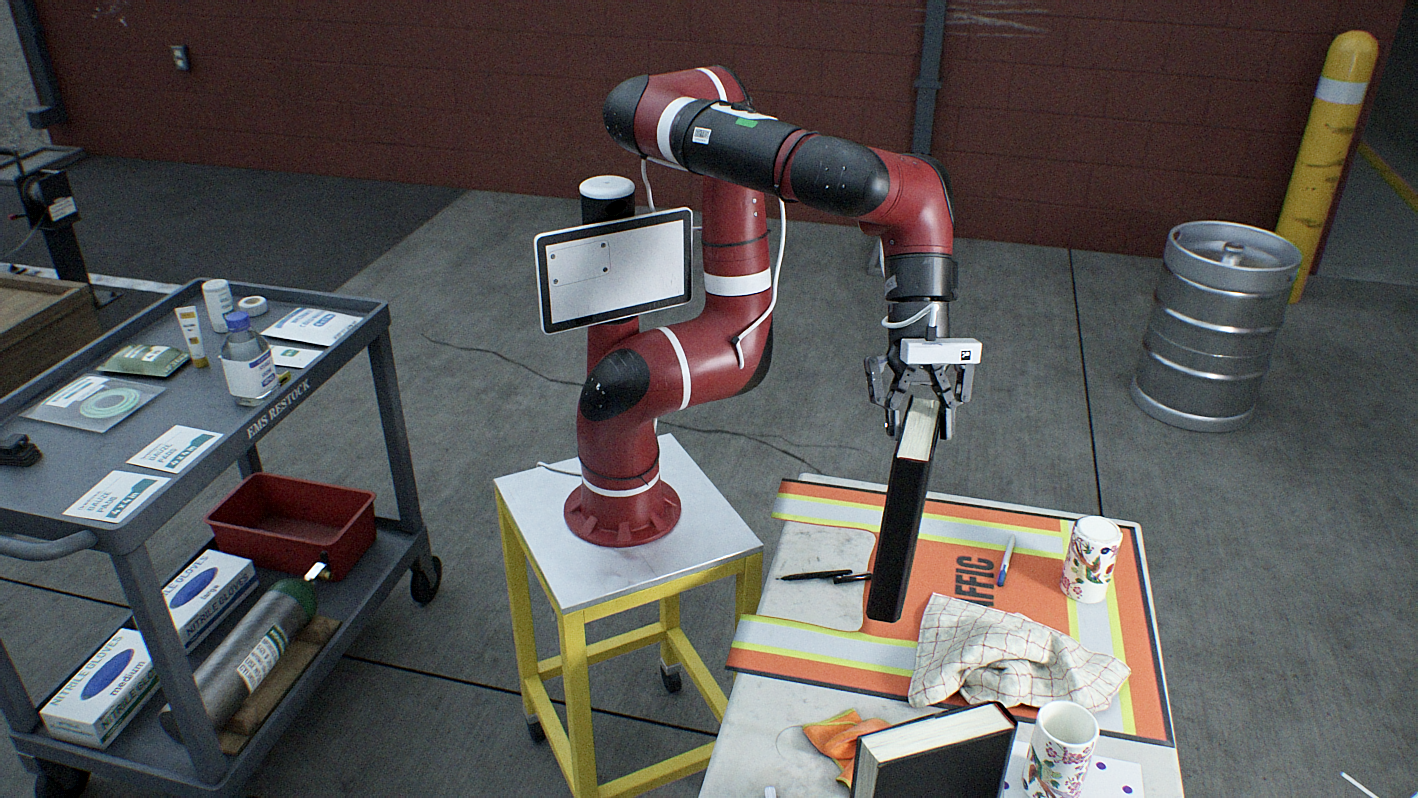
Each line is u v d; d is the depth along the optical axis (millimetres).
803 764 1307
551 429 3337
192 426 1838
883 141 4637
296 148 5438
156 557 2769
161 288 4251
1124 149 4389
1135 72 4222
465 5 4804
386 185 5346
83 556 2769
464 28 4863
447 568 2744
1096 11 4144
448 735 2261
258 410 1820
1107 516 2955
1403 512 2973
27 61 5591
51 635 2507
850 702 1397
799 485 1826
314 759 2199
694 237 4748
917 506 1197
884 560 1240
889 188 1153
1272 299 3098
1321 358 3787
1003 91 4396
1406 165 5802
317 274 4376
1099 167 4454
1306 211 3986
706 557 1716
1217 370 3223
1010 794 1266
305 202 5129
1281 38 4019
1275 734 2267
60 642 2487
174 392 1940
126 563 1574
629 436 1644
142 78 5458
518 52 4857
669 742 2250
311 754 2210
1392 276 4443
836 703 1395
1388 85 7438
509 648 2492
